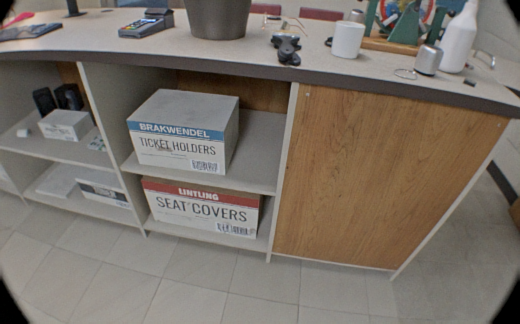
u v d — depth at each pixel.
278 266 1.148
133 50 0.601
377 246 0.957
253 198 0.974
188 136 0.834
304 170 0.777
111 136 0.855
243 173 0.941
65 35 0.731
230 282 1.076
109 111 0.825
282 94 1.253
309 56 0.627
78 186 1.317
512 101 0.522
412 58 0.702
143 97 1.019
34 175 1.312
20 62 1.111
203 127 0.813
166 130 0.830
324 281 1.100
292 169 0.782
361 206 0.834
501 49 1.707
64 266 1.050
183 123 0.825
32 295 0.913
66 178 1.325
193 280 1.071
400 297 1.043
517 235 1.299
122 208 1.228
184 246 1.199
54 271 1.023
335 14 2.230
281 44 0.588
